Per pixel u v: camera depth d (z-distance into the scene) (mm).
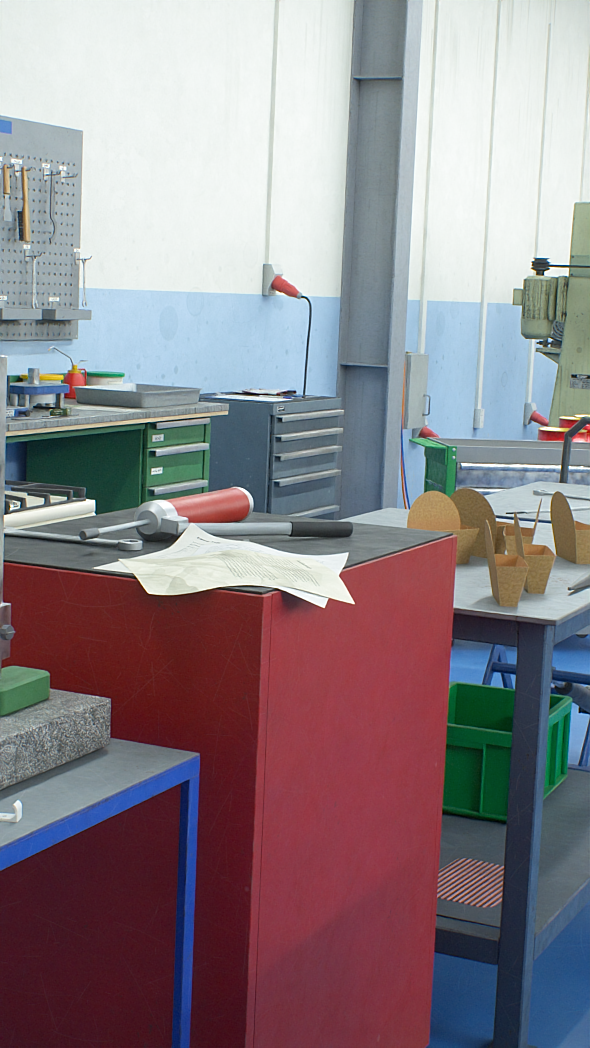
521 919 2987
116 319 7022
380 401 9072
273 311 8312
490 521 3483
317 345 8806
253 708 2172
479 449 6398
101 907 2305
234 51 7703
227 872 2214
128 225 7035
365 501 9170
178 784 2232
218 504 2677
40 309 6321
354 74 8862
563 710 3903
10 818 1840
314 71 8462
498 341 11364
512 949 3001
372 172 8955
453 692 4066
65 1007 2348
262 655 2161
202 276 7640
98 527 2659
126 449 6239
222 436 7378
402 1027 2767
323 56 8537
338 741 2411
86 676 2276
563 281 7978
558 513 3546
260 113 7988
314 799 2354
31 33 6296
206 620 2188
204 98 7500
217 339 7824
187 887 2147
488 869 3363
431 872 2820
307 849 2349
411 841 2720
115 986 2308
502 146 11060
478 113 10602
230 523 2550
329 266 8844
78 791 1960
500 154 11040
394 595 2550
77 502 3339
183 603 2200
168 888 2255
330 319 8919
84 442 6314
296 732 2278
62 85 6509
